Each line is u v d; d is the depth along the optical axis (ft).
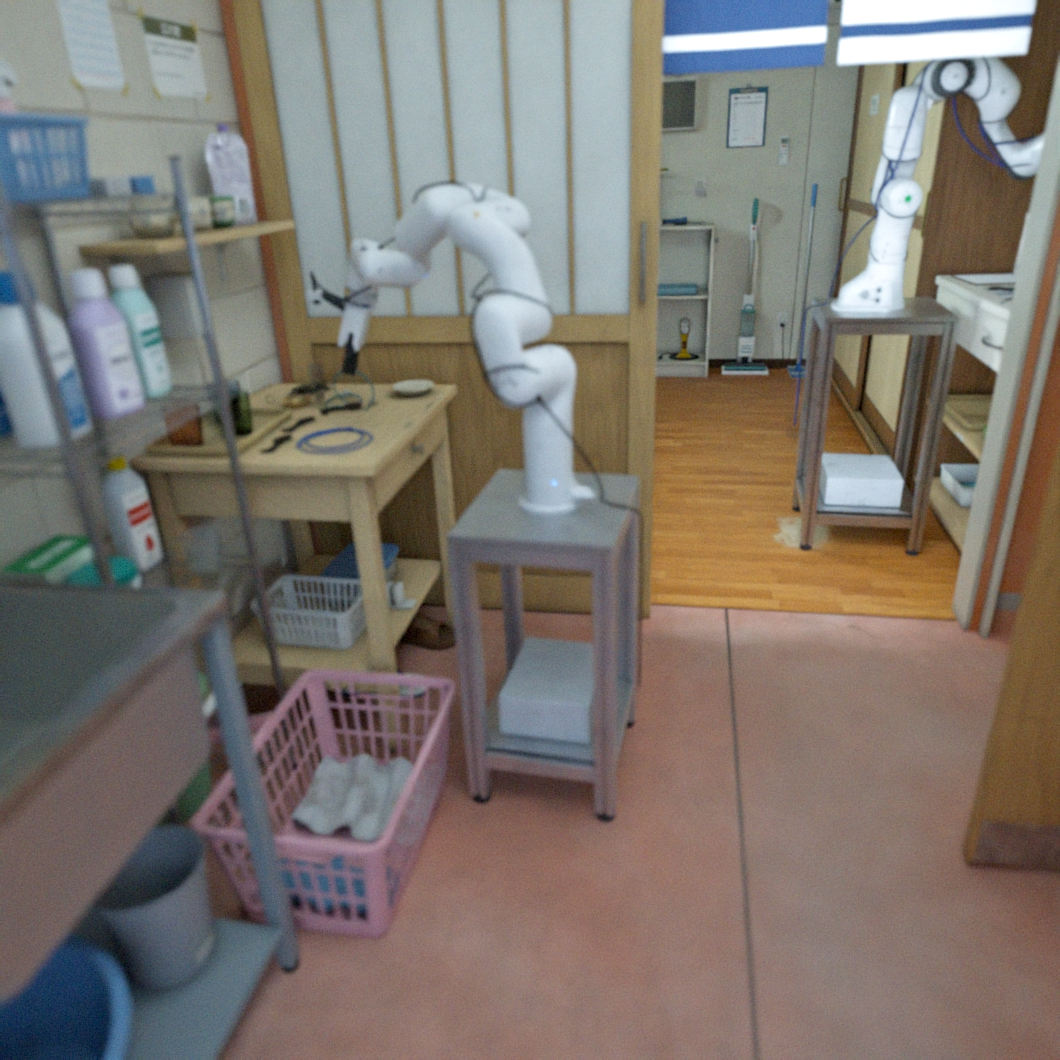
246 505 5.406
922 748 6.252
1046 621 4.427
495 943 4.843
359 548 5.744
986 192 9.332
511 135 6.598
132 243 5.207
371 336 7.467
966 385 10.046
